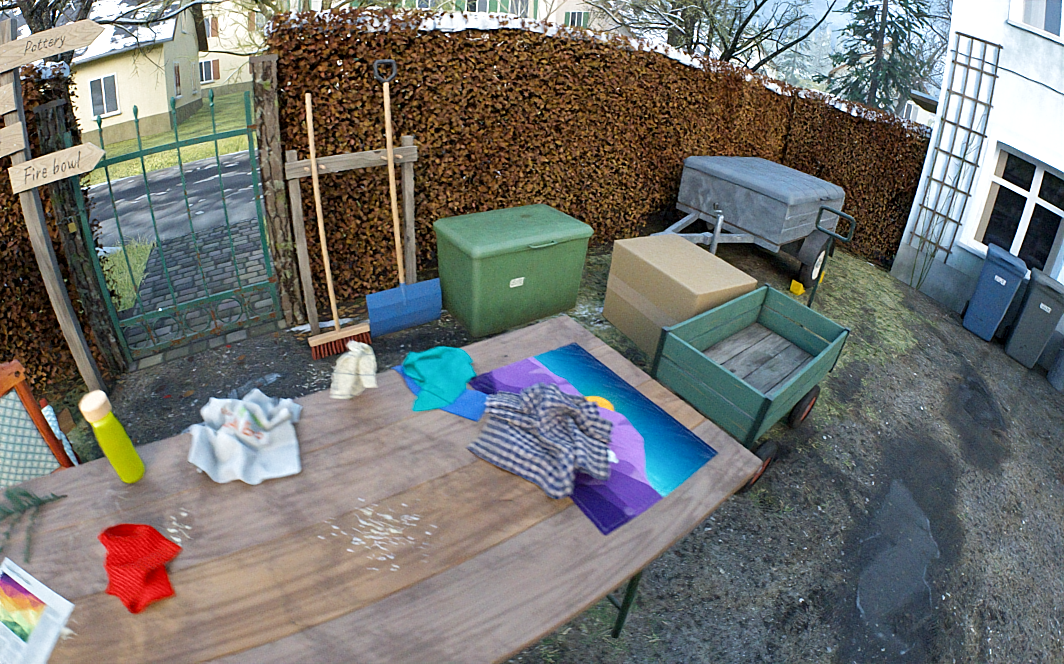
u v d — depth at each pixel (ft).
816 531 4.998
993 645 2.841
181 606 1.676
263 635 1.680
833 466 6.003
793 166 16.925
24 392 2.880
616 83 10.399
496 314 8.465
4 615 1.125
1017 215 9.226
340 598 1.943
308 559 2.102
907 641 3.364
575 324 4.343
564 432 2.845
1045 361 8.724
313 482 2.552
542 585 2.130
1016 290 8.663
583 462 2.587
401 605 1.963
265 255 7.533
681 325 5.934
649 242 8.732
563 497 2.561
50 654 1.121
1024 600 3.172
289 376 7.134
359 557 2.167
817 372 5.807
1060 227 7.821
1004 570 3.731
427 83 7.906
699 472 2.833
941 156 10.893
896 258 13.408
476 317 8.279
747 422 4.957
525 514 2.519
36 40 3.079
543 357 3.851
